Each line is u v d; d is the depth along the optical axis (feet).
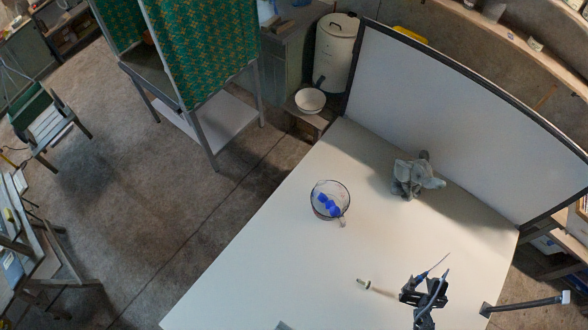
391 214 3.719
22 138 5.631
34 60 8.401
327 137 4.371
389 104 3.765
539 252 5.262
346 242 3.526
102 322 4.949
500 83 4.859
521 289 5.282
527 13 3.502
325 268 3.353
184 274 5.711
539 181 2.781
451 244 3.465
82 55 9.901
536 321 4.759
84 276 5.474
